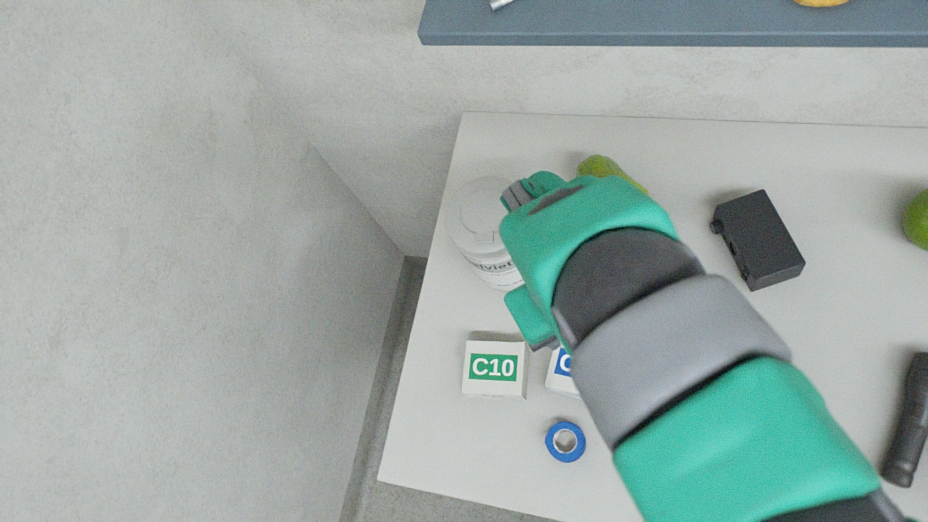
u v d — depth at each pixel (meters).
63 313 0.867
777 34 0.578
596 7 0.634
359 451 1.800
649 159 1.043
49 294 0.845
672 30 0.604
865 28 0.557
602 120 1.090
